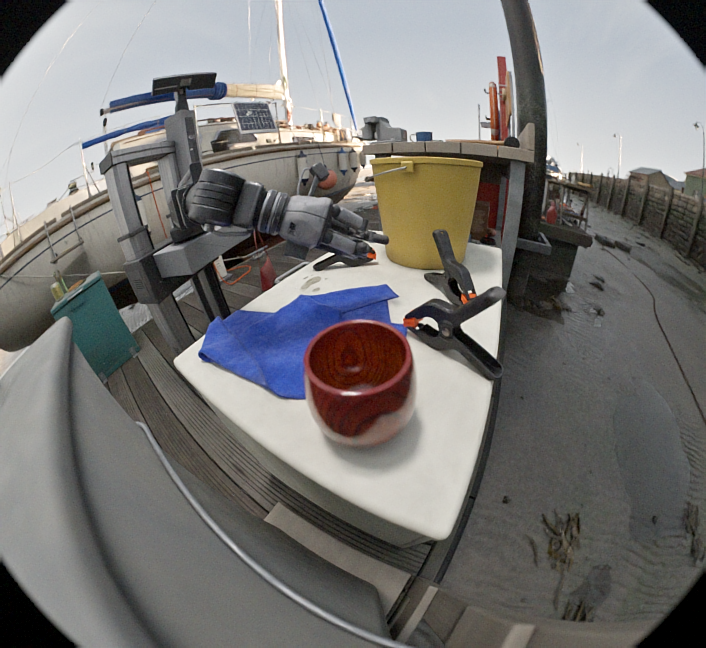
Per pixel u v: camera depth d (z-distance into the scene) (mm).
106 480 56
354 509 259
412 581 366
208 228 268
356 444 189
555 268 3615
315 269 580
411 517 161
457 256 528
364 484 192
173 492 132
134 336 1387
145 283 601
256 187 256
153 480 114
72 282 1137
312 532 477
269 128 2177
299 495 600
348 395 160
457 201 431
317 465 210
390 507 171
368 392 160
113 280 1576
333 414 172
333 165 3600
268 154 2391
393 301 441
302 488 416
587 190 2440
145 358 1166
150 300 645
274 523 494
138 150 454
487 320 371
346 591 184
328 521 532
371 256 569
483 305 237
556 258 3512
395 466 204
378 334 234
